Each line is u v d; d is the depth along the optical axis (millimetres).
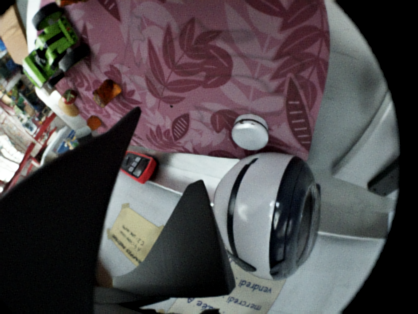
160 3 57
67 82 228
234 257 118
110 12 68
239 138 138
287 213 74
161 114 205
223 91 120
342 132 60
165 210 372
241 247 103
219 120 159
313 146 101
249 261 99
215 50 85
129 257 322
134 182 496
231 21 55
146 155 433
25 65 90
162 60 116
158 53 109
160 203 393
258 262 89
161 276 64
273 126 120
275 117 109
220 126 167
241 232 102
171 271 64
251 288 160
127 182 514
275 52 59
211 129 181
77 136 413
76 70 176
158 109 197
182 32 80
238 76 97
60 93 305
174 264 66
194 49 92
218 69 100
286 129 111
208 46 84
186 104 162
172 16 67
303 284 101
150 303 51
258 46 63
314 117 77
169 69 124
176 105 172
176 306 190
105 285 281
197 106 156
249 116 123
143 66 131
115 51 120
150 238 336
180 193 344
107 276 302
